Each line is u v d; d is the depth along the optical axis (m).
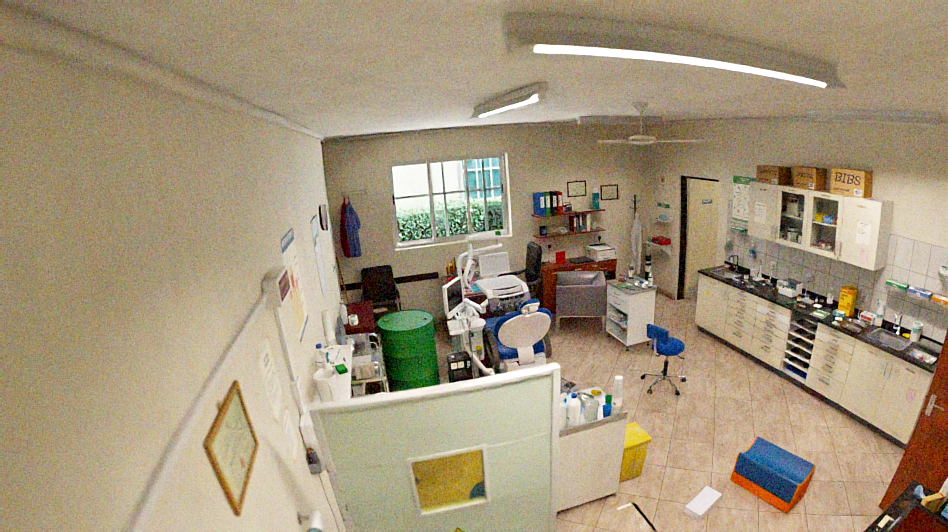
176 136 0.932
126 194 0.679
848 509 2.168
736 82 1.775
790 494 2.346
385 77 1.498
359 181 5.967
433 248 6.447
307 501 1.670
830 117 2.650
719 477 2.939
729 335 4.933
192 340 0.928
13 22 0.282
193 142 1.049
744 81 1.719
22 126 0.366
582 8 0.800
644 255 7.398
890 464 2.390
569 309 5.825
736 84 1.843
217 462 0.878
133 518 0.484
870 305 3.282
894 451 2.504
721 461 3.115
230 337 1.210
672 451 3.377
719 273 5.395
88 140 0.542
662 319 6.121
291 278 2.307
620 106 3.501
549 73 1.682
